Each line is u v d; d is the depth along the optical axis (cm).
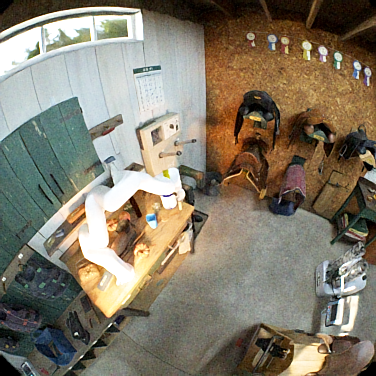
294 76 113.1
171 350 90.0
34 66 31.5
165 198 109.0
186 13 90.5
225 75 153.4
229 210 217.8
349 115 97.3
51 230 69.3
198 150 218.3
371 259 100.5
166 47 97.9
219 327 107.9
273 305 116.4
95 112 76.7
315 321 86.4
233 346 89.9
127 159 114.2
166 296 135.7
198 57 138.8
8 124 32.5
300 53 92.3
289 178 153.4
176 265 147.3
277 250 164.7
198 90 165.0
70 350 44.1
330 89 96.7
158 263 96.4
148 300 119.0
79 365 46.4
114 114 89.4
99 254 57.8
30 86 35.4
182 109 152.9
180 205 111.6
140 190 132.9
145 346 91.5
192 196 146.3
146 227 104.8
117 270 66.3
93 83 66.6
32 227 42.8
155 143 124.3
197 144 209.5
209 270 156.6
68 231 71.7
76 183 61.3
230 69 145.5
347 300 86.5
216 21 108.8
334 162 138.6
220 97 175.8
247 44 115.4
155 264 92.9
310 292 115.4
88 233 55.6
